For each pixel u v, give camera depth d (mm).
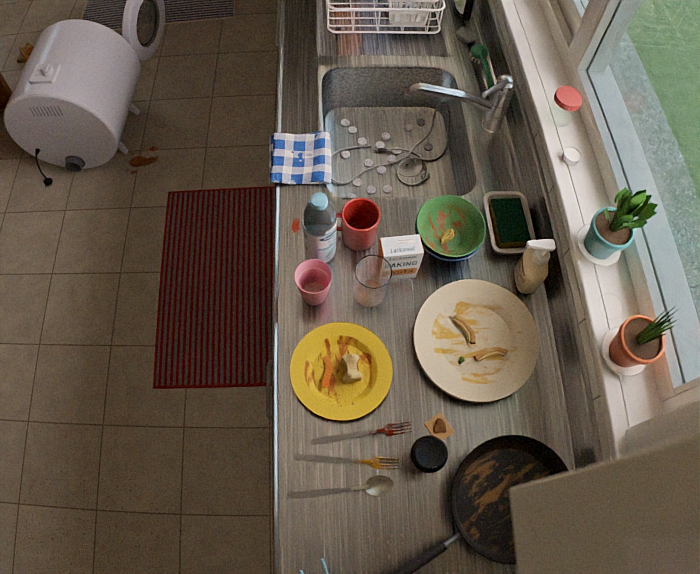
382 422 1067
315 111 1422
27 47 2712
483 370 1100
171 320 2097
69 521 1741
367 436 1054
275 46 2791
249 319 2106
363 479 1015
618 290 983
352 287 1198
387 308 1177
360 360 1119
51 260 2210
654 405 882
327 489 998
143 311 2117
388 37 1566
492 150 1375
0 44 2834
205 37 2824
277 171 1318
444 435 1052
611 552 318
